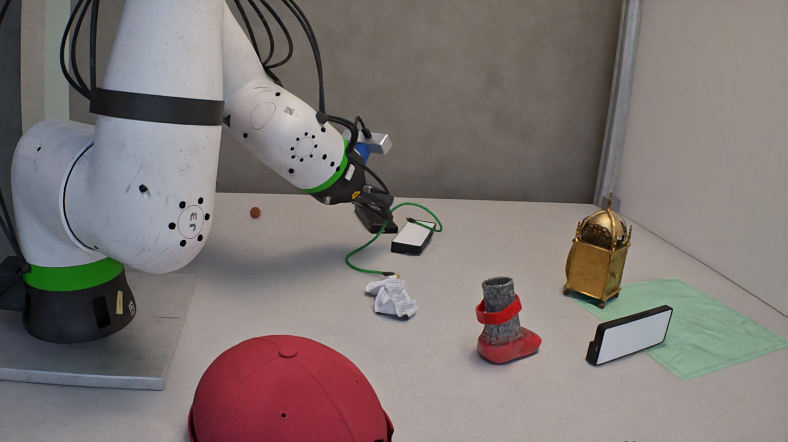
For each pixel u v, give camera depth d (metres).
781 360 0.719
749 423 0.574
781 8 0.863
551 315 0.833
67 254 0.576
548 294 0.907
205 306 0.765
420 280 0.922
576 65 1.478
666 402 0.620
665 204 1.249
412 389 0.625
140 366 0.578
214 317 0.738
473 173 1.522
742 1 0.965
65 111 1.266
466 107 1.460
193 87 0.471
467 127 1.478
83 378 0.546
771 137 0.918
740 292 0.969
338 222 1.170
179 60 0.458
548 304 0.870
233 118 0.778
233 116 0.778
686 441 0.547
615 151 1.438
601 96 1.520
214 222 1.102
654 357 0.723
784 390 0.640
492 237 1.162
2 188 1.903
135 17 0.447
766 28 0.908
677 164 1.206
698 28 1.110
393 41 1.372
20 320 0.625
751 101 0.966
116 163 0.459
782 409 0.598
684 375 0.679
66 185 0.511
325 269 0.931
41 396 0.519
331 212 1.231
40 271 0.575
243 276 0.873
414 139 1.462
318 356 0.481
